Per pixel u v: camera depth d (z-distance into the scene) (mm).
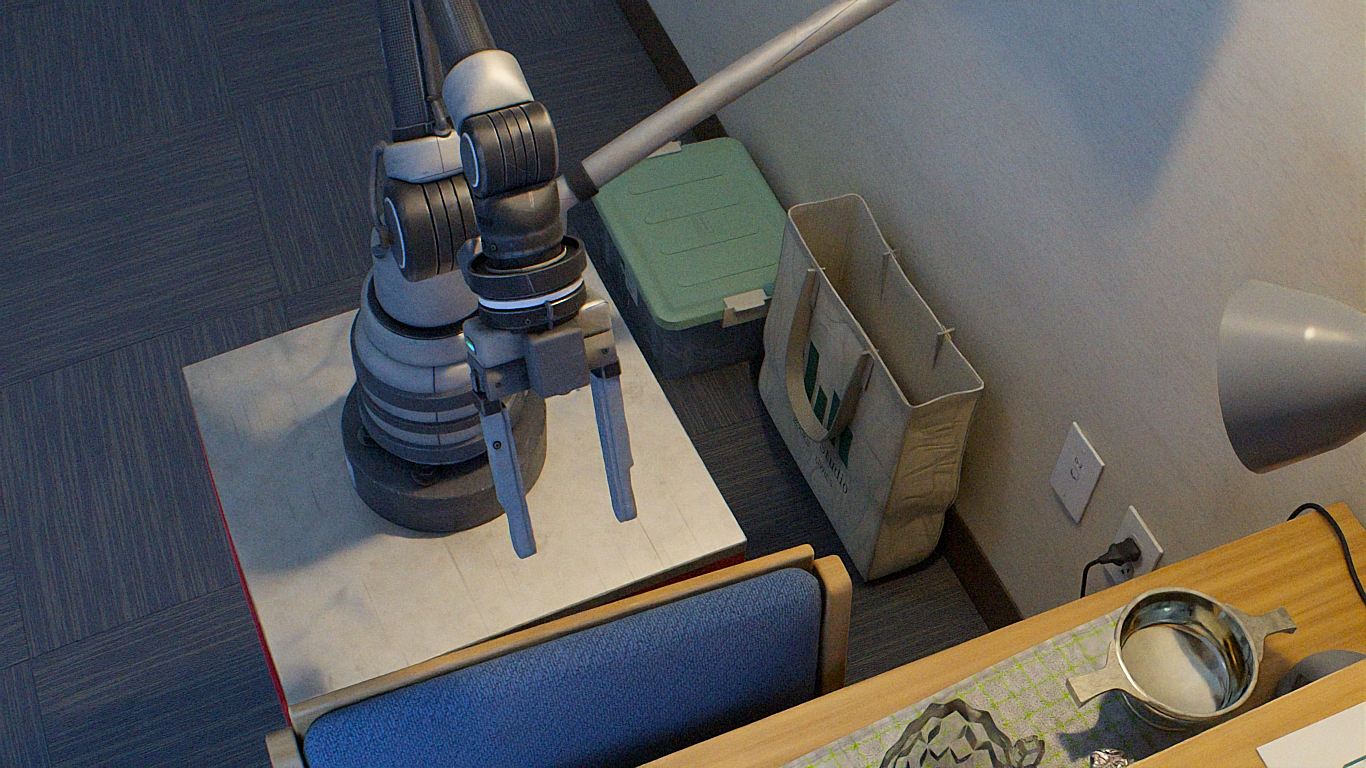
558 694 1047
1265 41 1320
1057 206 1683
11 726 1617
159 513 1844
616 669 1066
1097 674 1159
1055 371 1797
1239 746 500
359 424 1137
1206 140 1435
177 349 1990
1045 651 1228
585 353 815
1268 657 1296
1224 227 1456
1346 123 1273
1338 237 1330
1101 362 1710
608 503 1223
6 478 1787
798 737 1125
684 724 1144
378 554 1131
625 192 2195
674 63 2520
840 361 1931
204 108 2255
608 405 871
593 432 1256
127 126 2185
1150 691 1216
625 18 2665
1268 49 1321
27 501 1782
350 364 1218
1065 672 1223
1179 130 1463
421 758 1004
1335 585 1363
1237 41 1350
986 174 1786
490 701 1014
